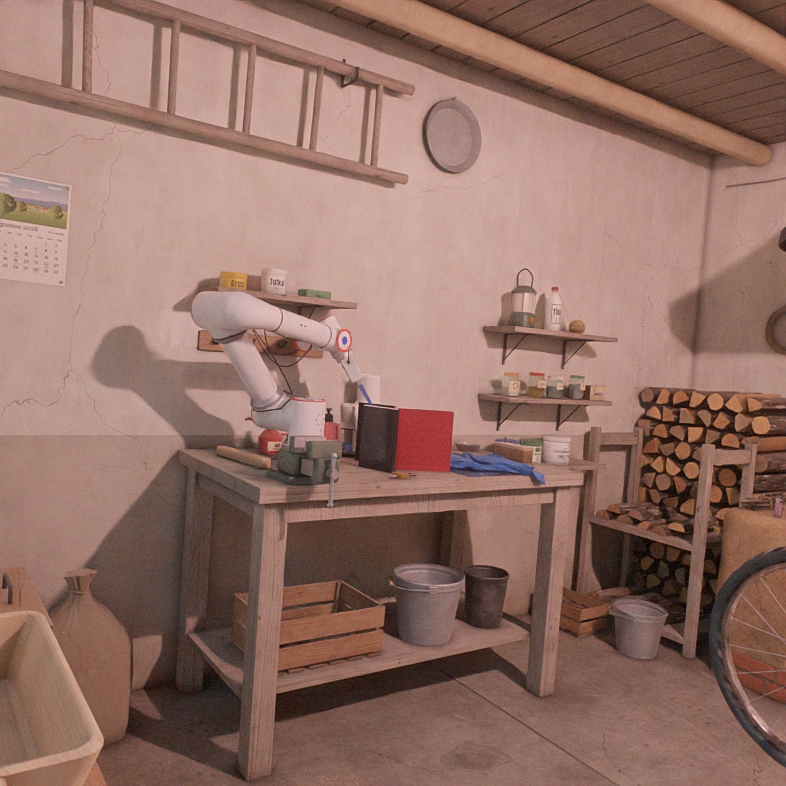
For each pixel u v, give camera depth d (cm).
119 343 242.3
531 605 363.4
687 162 403.8
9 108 218.8
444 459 247.8
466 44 270.9
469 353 327.3
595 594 365.3
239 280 248.7
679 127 344.6
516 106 330.7
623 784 218.0
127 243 241.0
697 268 417.0
